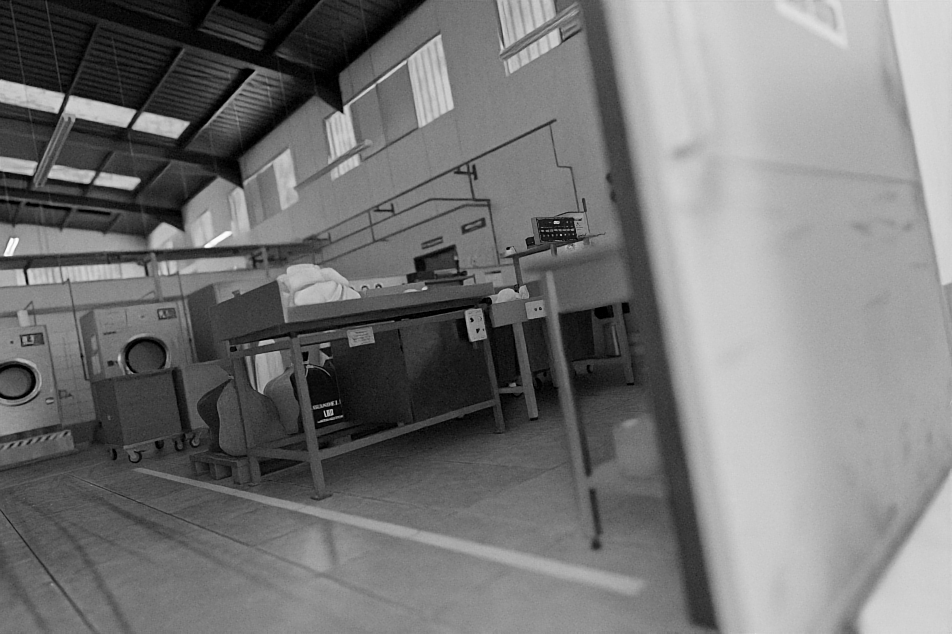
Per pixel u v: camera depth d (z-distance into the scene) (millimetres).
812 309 1290
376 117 11376
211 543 2631
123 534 3069
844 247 1488
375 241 10794
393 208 11200
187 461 5241
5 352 7713
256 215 15713
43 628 2000
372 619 1638
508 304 4190
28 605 2251
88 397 10109
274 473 3931
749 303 1087
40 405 7883
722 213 1061
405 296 3498
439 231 10335
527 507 2349
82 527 3399
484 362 3965
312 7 9891
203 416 4292
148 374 5848
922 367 1839
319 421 4295
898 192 1921
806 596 1087
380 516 2580
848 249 1507
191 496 3715
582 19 1347
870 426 1444
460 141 9687
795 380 1180
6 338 7738
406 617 1614
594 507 1839
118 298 10595
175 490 4003
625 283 1650
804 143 1392
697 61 1073
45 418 7900
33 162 15394
